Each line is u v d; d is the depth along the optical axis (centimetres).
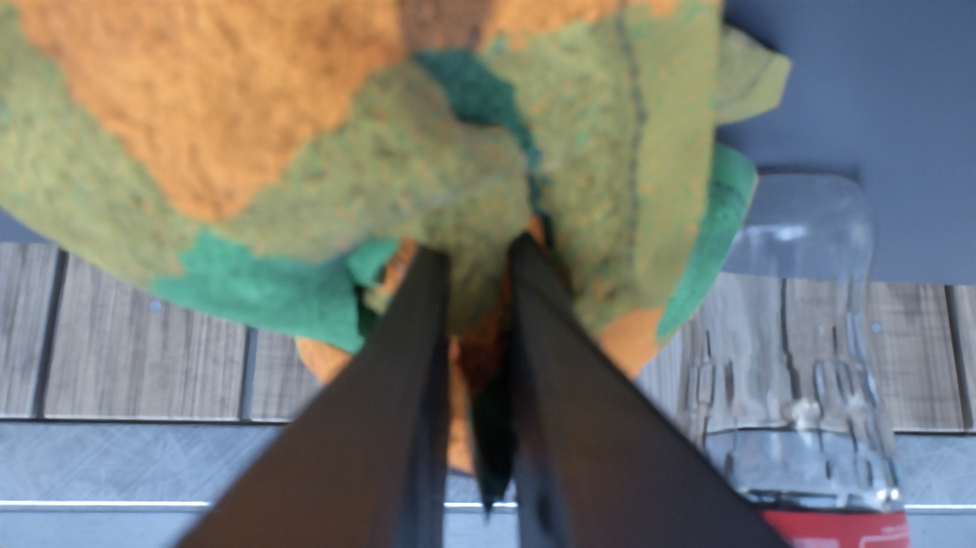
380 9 6.1
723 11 9.7
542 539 6.3
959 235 20.4
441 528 8.3
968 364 37.6
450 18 6.4
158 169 6.6
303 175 6.4
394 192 6.7
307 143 6.2
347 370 6.3
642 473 5.2
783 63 10.5
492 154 7.5
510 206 7.9
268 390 33.6
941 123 13.1
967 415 37.4
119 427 33.0
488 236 8.0
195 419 33.1
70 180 7.2
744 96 10.4
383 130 6.3
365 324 10.1
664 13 6.9
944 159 14.8
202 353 33.7
